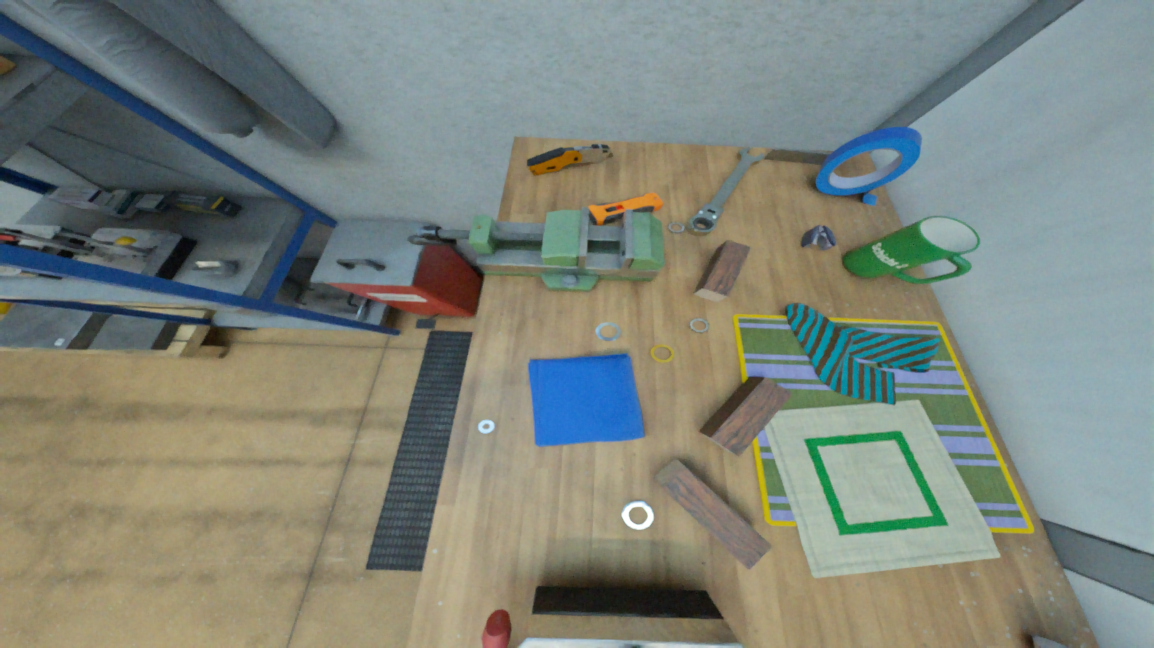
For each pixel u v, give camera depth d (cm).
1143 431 24.4
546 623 21.2
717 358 34.7
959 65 38.3
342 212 83.7
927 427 31.8
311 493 101.5
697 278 38.9
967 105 37.2
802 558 27.4
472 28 36.6
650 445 30.8
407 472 104.1
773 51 38.0
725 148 48.9
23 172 70.1
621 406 29.9
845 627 25.5
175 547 94.8
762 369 34.0
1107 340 26.3
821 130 49.9
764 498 28.9
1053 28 30.7
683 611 22.8
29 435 106.2
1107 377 26.2
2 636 85.7
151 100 48.8
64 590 90.0
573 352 34.5
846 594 26.4
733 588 26.4
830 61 38.9
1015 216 32.5
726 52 38.3
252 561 93.9
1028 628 25.8
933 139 40.6
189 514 98.3
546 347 34.7
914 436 31.5
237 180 70.2
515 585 26.1
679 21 35.1
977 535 28.1
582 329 35.7
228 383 115.1
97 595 89.8
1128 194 25.8
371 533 97.6
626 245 30.8
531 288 37.7
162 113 51.3
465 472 29.4
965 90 37.5
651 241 31.5
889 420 32.0
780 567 27.1
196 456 105.0
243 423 109.6
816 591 26.4
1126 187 25.9
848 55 38.1
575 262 32.4
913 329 36.5
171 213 73.6
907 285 39.3
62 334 102.2
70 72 41.8
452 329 126.2
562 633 20.5
